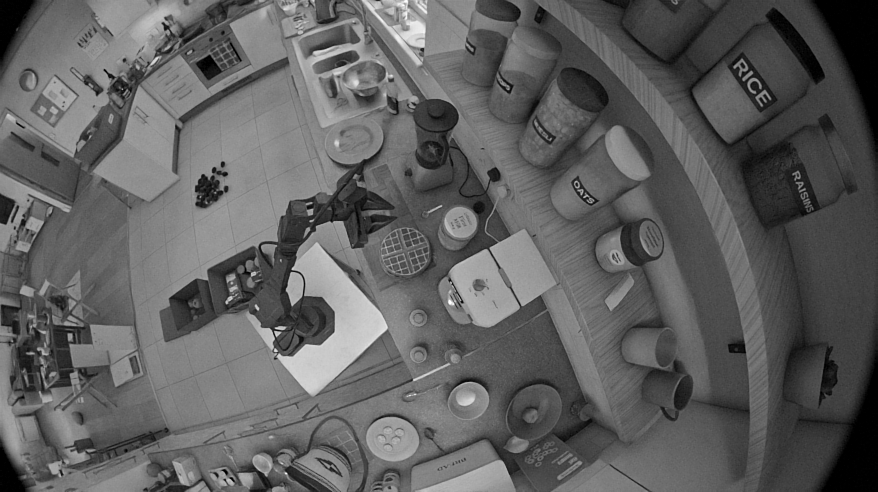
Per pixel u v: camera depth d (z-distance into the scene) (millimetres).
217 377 1654
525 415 868
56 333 1108
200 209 1971
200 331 1729
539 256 732
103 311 1637
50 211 1768
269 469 752
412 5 1177
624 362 428
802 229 115
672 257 393
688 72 183
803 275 119
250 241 1928
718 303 299
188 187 2018
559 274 479
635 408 404
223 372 1670
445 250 1042
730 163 150
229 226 1948
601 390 783
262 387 1674
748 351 129
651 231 357
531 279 716
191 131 2178
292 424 857
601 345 436
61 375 961
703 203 163
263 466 766
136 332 1648
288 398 1671
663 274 428
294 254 511
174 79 1604
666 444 325
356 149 1108
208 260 1871
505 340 972
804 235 113
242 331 1763
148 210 1943
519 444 813
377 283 1001
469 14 602
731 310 270
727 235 144
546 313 1002
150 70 1338
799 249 124
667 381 353
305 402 1449
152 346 1641
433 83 1067
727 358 281
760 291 120
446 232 881
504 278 711
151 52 1317
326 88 1130
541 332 984
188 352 1675
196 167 2071
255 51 1974
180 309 1642
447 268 1027
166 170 1817
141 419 1425
